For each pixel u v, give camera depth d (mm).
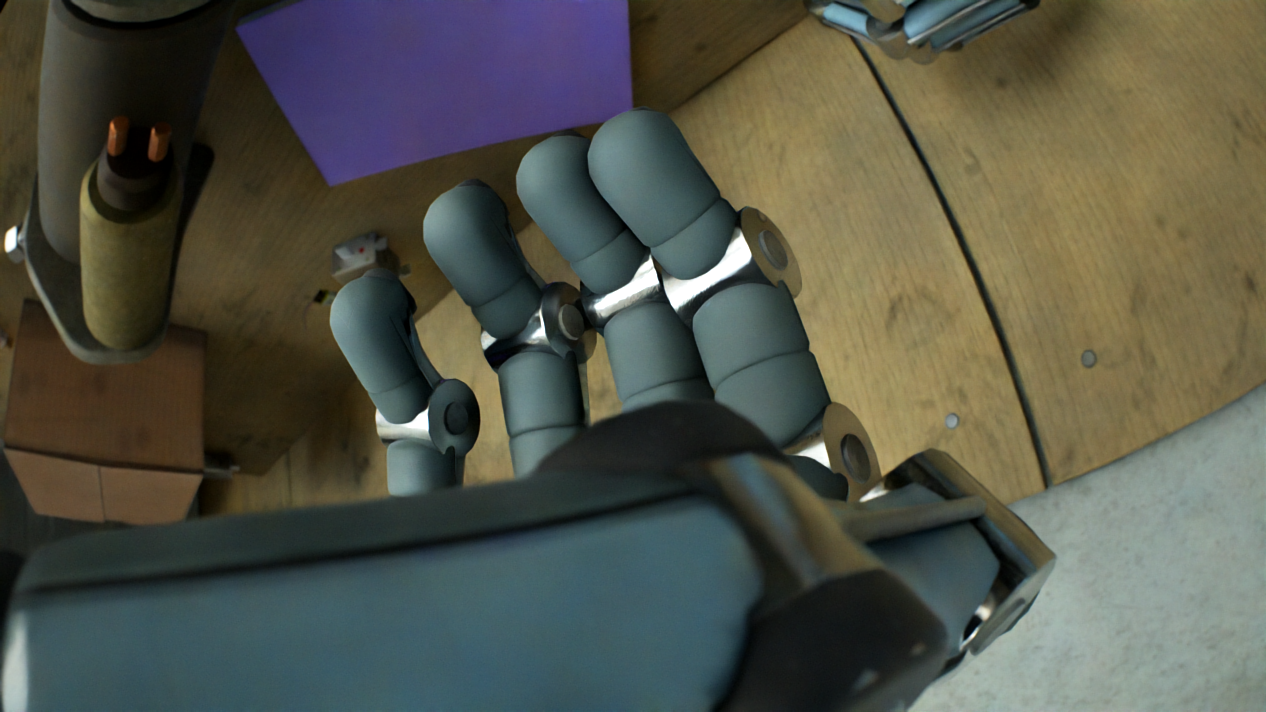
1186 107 229
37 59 232
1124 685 229
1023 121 299
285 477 968
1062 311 280
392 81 373
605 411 483
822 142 389
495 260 110
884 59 363
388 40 342
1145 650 226
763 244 98
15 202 322
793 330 94
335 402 837
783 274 100
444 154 452
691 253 97
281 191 448
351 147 417
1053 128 287
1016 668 273
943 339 324
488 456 573
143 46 187
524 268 113
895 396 339
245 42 302
